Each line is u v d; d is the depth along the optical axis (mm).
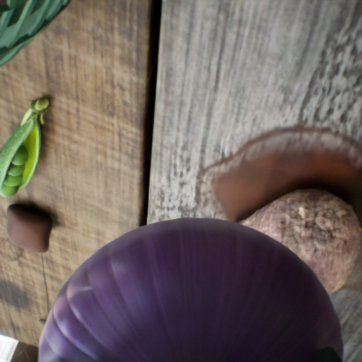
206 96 274
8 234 372
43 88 296
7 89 303
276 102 266
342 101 257
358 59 240
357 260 335
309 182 297
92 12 255
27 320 505
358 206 303
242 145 291
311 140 278
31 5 182
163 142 303
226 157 300
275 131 278
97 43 267
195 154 304
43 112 299
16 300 482
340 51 239
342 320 385
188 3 240
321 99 259
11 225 367
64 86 292
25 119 302
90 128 309
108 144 315
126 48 265
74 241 393
